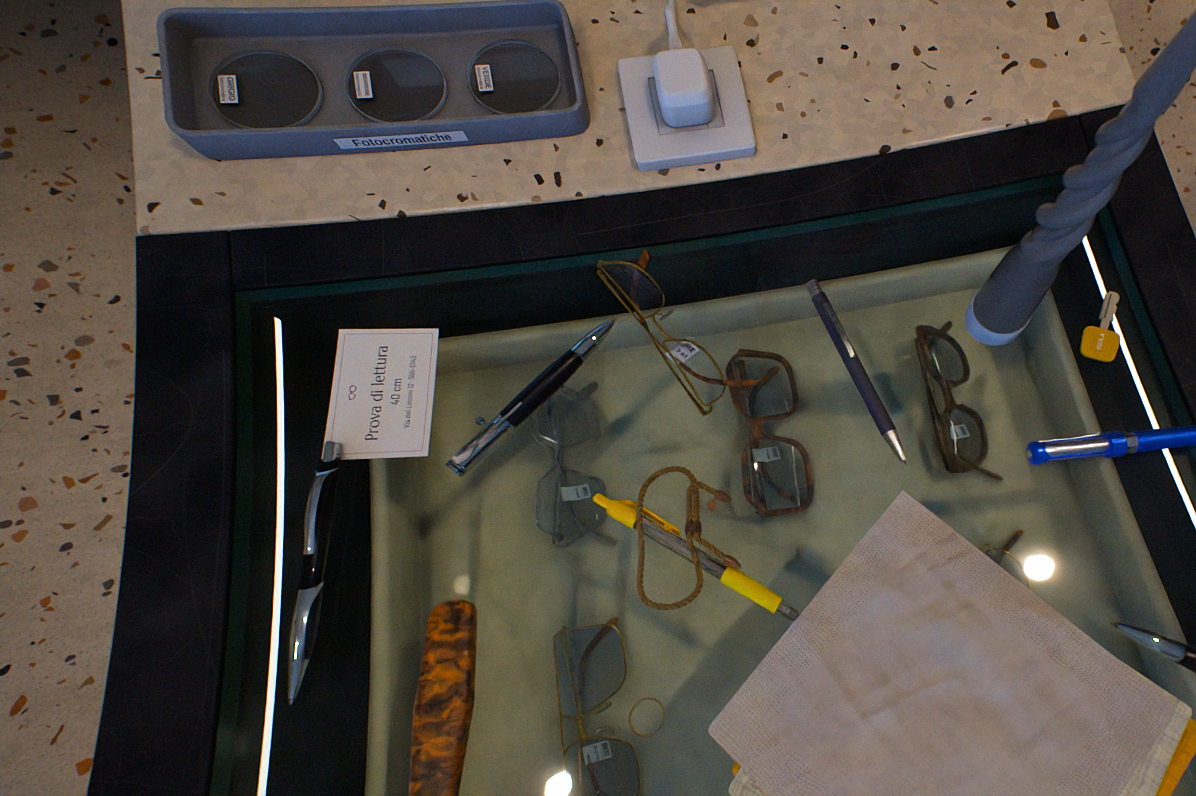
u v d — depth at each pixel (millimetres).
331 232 454
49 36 1555
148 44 488
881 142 487
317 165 468
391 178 467
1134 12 1661
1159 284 457
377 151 471
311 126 452
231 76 475
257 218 455
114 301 1397
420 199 464
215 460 410
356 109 477
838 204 472
